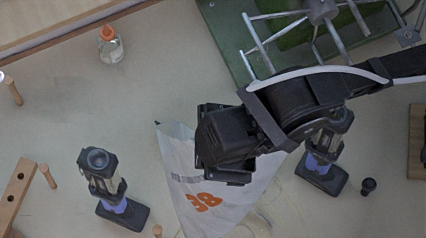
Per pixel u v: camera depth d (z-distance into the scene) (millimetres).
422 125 1905
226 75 1990
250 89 1262
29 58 2043
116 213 1864
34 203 1947
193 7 2042
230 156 1282
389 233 1860
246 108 1286
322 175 1855
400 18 1823
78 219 1928
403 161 1900
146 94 1994
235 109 1283
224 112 1275
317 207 1889
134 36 2035
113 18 2052
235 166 1402
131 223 1887
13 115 2008
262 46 1660
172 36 2027
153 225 1910
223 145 1255
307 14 1761
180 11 2042
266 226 1888
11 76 2034
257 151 1324
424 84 1943
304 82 1244
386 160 1904
